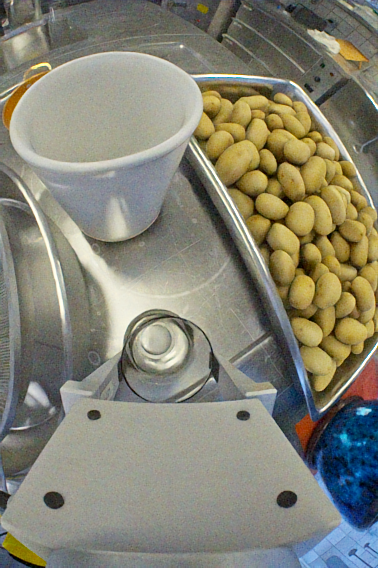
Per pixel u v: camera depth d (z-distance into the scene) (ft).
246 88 0.816
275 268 0.749
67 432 0.213
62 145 0.500
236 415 0.271
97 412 0.260
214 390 0.885
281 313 0.717
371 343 0.933
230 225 0.823
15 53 0.636
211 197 0.843
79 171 0.286
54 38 0.842
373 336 0.965
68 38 0.930
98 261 0.829
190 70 0.931
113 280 0.843
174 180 0.901
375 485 0.391
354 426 0.756
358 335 0.723
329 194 0.707
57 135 0.445
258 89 0.841
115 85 0.391
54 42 0.899
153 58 0.307
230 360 0.934
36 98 0.273
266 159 0.723
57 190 0.371
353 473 0.544
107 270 0.837
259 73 3.762
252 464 0.178
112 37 0.754
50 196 0.777
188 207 0.914
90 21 0.689
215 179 0.667
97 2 0.660
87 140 0.589
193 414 0.281
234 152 0.667
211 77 0.686
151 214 0.669
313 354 0.807
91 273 0.823
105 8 0.699
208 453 0.201
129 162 0.301
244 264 0.970
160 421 0.263
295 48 2.336
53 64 0.677
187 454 0.200
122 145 0.692
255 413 0.276
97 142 0.631
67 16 0.615
